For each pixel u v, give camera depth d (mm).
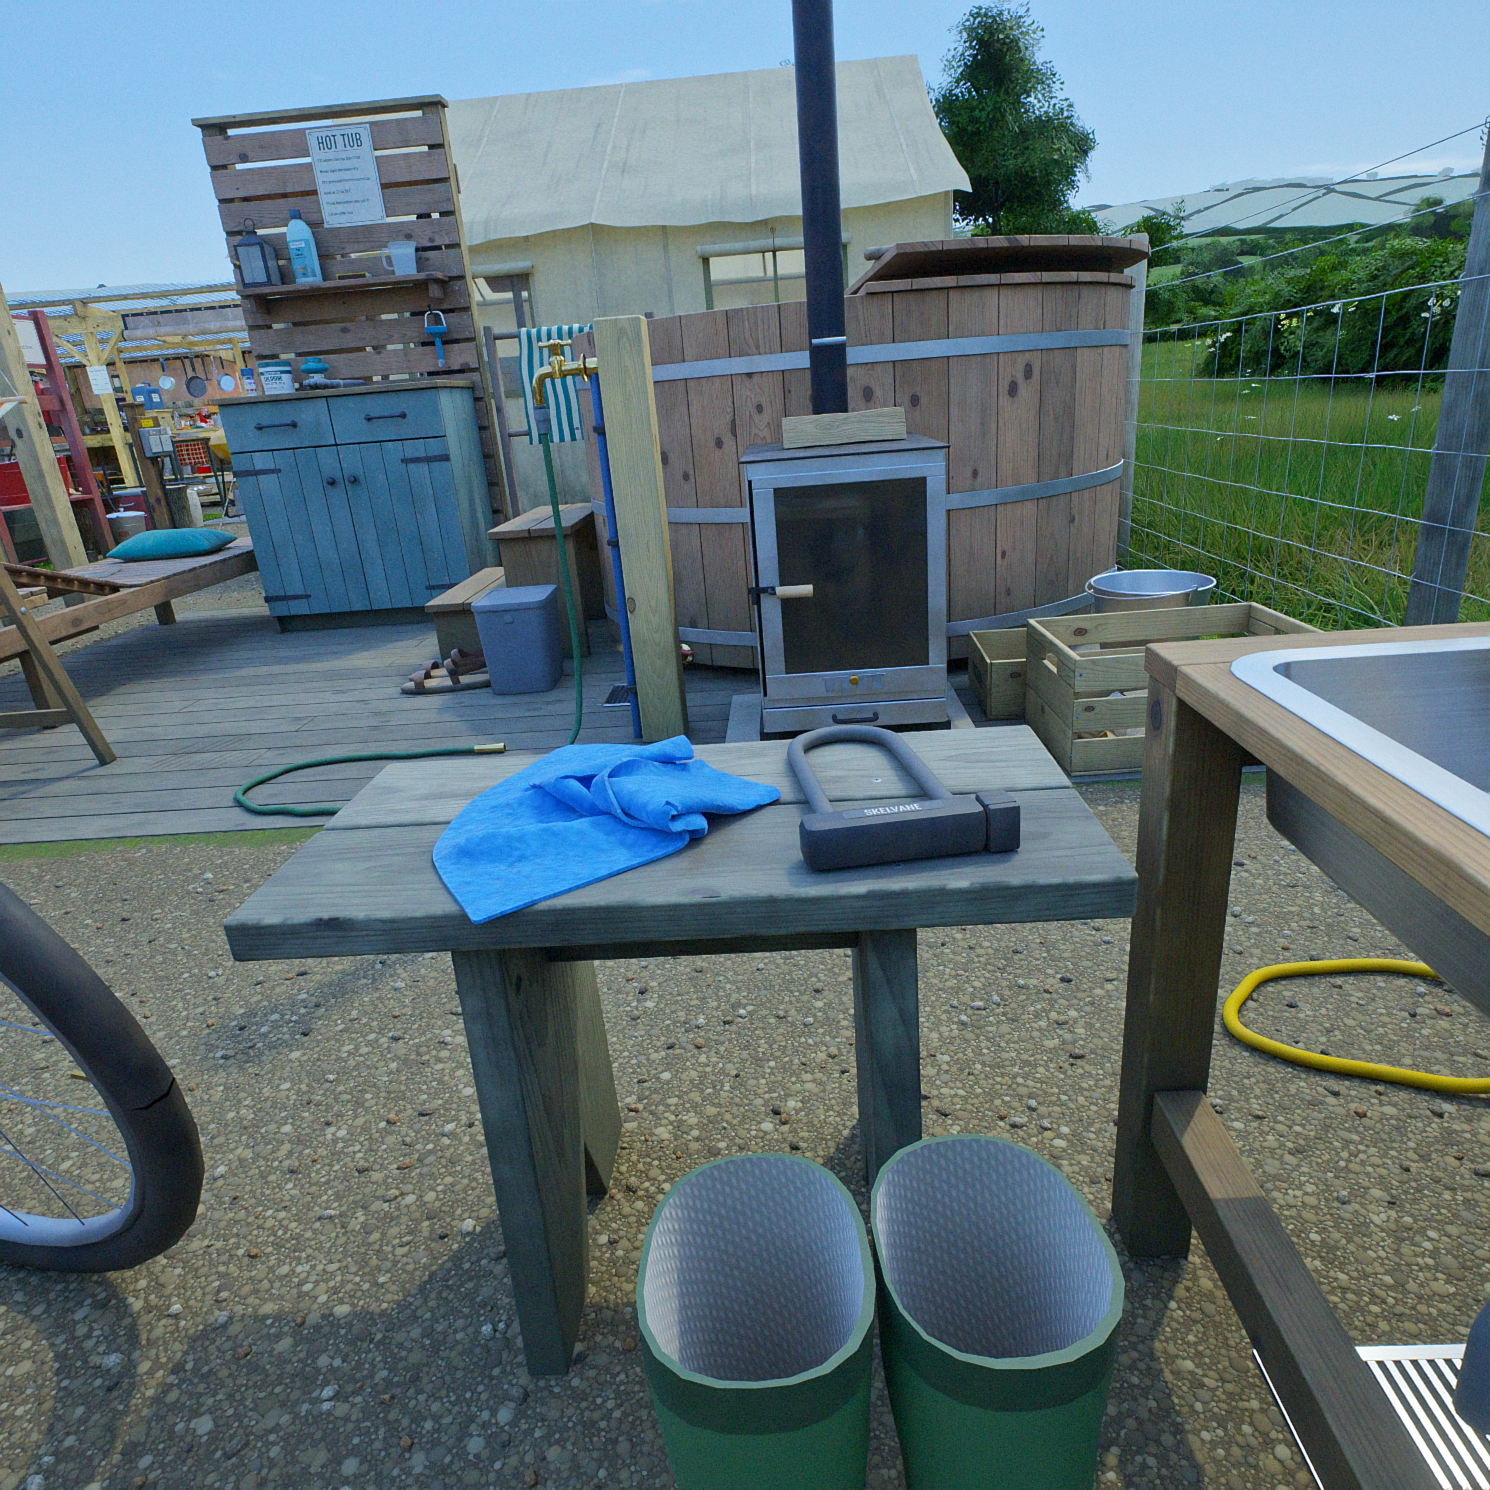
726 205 5043
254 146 3567
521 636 2671
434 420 3485
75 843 1966
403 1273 915
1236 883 1469
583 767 776
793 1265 560
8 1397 826
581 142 5855
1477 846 403
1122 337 2631
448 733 2445
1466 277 1693
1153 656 714
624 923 646
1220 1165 722
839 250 1985
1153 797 738
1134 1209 851
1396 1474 516
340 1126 1113
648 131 5879
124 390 10698
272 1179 1042
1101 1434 729
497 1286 893
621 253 5153
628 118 6022
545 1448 751
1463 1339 776
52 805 2172
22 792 2270
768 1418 420
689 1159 1023
